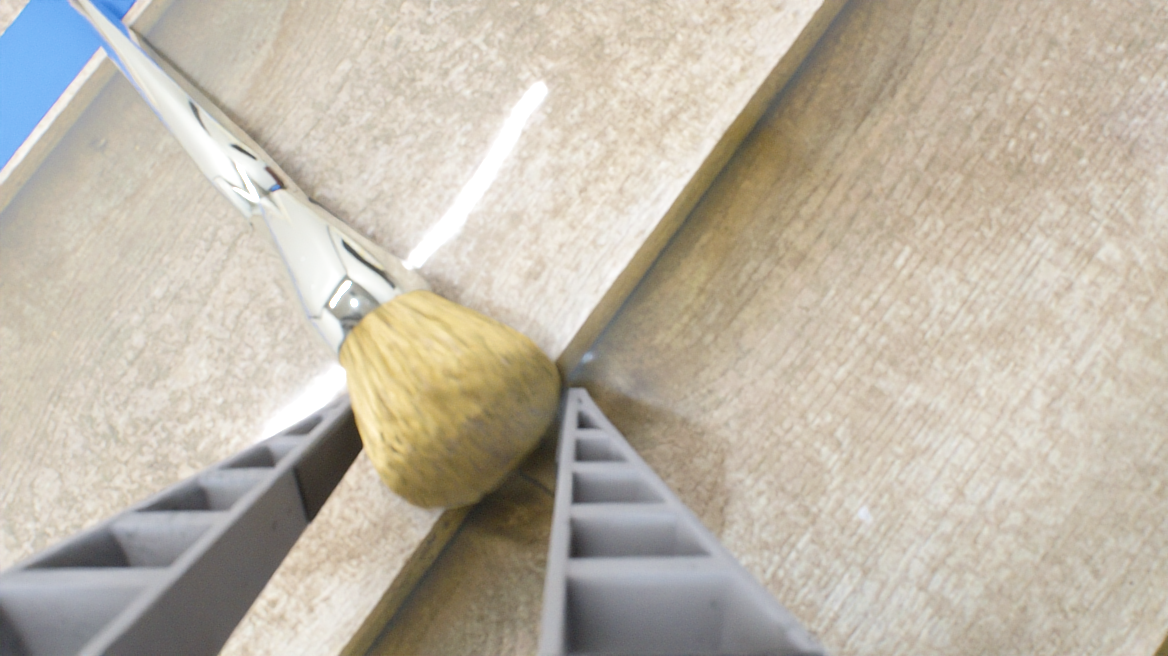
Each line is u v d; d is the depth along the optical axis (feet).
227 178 0.422
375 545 0.456
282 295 0.478
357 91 0.492
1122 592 0.432
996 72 0.472
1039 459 0.443
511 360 0.360
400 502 0.458
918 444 0.447
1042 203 0.461
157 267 0.484
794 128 0.474
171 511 0.298
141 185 0.491
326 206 0.483
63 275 0.487
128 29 0.480
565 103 0.484
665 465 0.453
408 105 0.489
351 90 0.492
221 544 0.263
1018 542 0.438
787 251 0.465
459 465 0.337
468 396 0.333
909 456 0.447
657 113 0.480
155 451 0.470
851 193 0.468
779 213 0.468
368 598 0.452
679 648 0.253
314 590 0.455
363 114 0.490
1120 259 0.455
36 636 0.244
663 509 0.277
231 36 0.501
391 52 0.494
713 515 0.448
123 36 0.468
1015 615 0.433
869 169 0.469
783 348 0.458
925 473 0.445
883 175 0.468
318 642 0.451
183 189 0.490
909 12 0.480
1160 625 0.429
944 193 0.465
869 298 0.459
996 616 0.434
